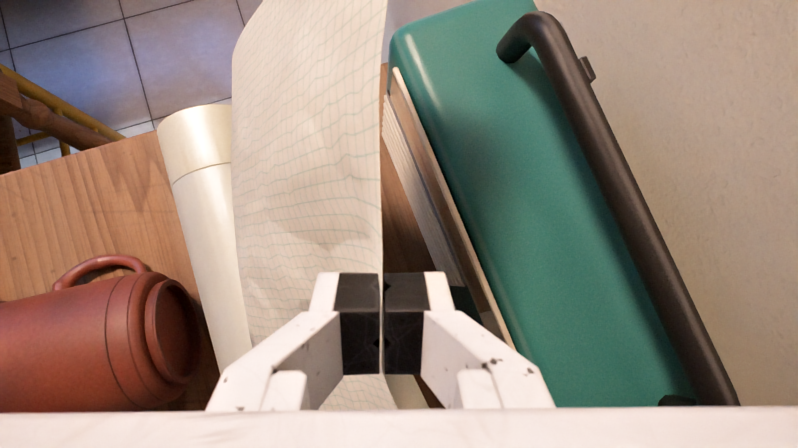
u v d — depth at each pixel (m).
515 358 0.070
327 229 0.128
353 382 0.174
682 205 0.214
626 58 0.219
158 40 1.288
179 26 1.297
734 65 0.165
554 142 0.194
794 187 0.158
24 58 1.261
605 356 0.182
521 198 0.190
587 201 0.191
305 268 0.157
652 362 0.182
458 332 0.077
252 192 0.179
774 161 0.162
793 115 0.151
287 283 0.174
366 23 0.094
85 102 1.251
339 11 0.110
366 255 0.110
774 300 0.181
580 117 0.158
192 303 0.303
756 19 0.152
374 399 0.168
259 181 0.170
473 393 0.063
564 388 0.179
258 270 0.189
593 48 0.241
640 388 0.181
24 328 0.230
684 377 0.182
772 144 0.161
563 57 0.159
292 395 0.063
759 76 0.158
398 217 0.333
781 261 0.172
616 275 0.187
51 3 1.289
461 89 0.196
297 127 0.130
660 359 0.183
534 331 0.183
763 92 0.158
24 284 0.314
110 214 0.324
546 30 0.161
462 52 0.198
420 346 0.088
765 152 0.165
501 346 0.073
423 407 0.112
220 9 1.310
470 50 0.199
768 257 0.177
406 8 0.583
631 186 0.153
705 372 0.146
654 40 0.198
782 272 0.173
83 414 0.052
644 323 0.185
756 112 0.163
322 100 0.113
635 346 0.183
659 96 0.206
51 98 0.939
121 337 0.230
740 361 0.209
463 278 0.233
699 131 0.190
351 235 0.115
